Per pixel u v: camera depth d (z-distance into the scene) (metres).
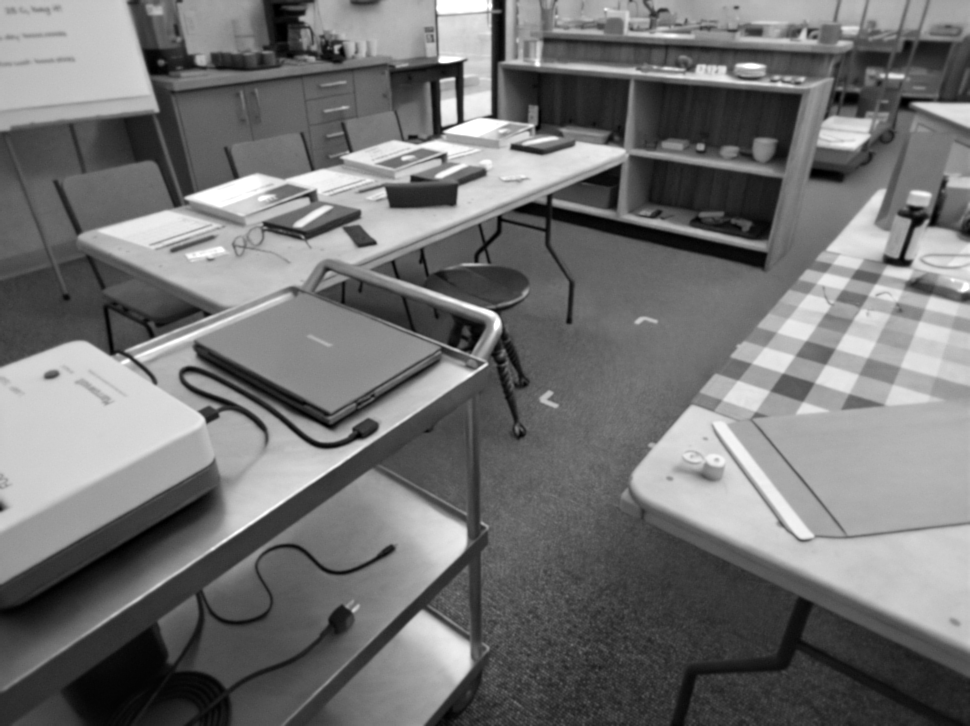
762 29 8.371
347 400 0.842
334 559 1.065
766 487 0.870
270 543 1.096
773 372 1.124
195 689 0.865
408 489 1.209
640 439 2.163
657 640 1.508
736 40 3.349
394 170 2.198
